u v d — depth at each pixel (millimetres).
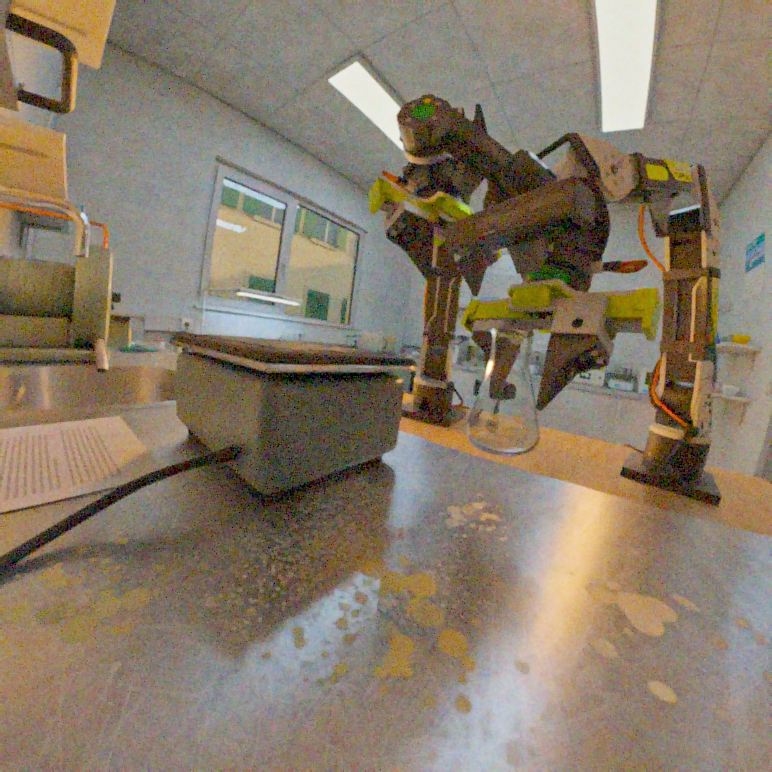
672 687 69
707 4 588
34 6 272
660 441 369
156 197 1549
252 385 167
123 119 1250
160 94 1354
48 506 123
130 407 318
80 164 1160
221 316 2108
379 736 62
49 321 541
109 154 1261
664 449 361
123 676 61
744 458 1257
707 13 621
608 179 215
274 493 175
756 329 1313
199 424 227
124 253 1488
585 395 2328
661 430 370
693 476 334
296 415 176
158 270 1677
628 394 2103
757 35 591
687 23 702
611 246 2561
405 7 994
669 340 354
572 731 62
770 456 1037
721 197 1737
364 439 236
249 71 1415
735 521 246
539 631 103
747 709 53
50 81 697
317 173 2504
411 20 1064
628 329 179
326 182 2610
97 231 1336
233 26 1080
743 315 1483
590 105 1379
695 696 64
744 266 1477
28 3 260
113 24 912
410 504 207
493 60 1238
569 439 583
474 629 105
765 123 968
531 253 213
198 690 65
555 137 1751
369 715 68
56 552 97
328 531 164
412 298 4058
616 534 178
